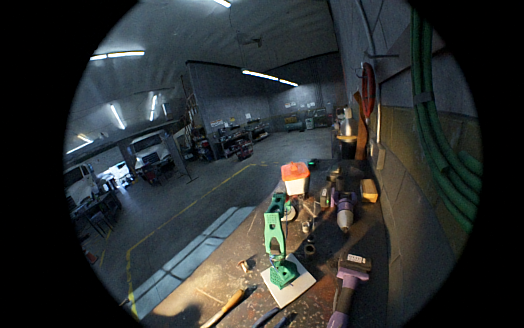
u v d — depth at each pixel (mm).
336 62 5482
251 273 372
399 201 307
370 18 280
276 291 288
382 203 490
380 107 504
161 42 2121
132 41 1425
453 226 75
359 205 556
